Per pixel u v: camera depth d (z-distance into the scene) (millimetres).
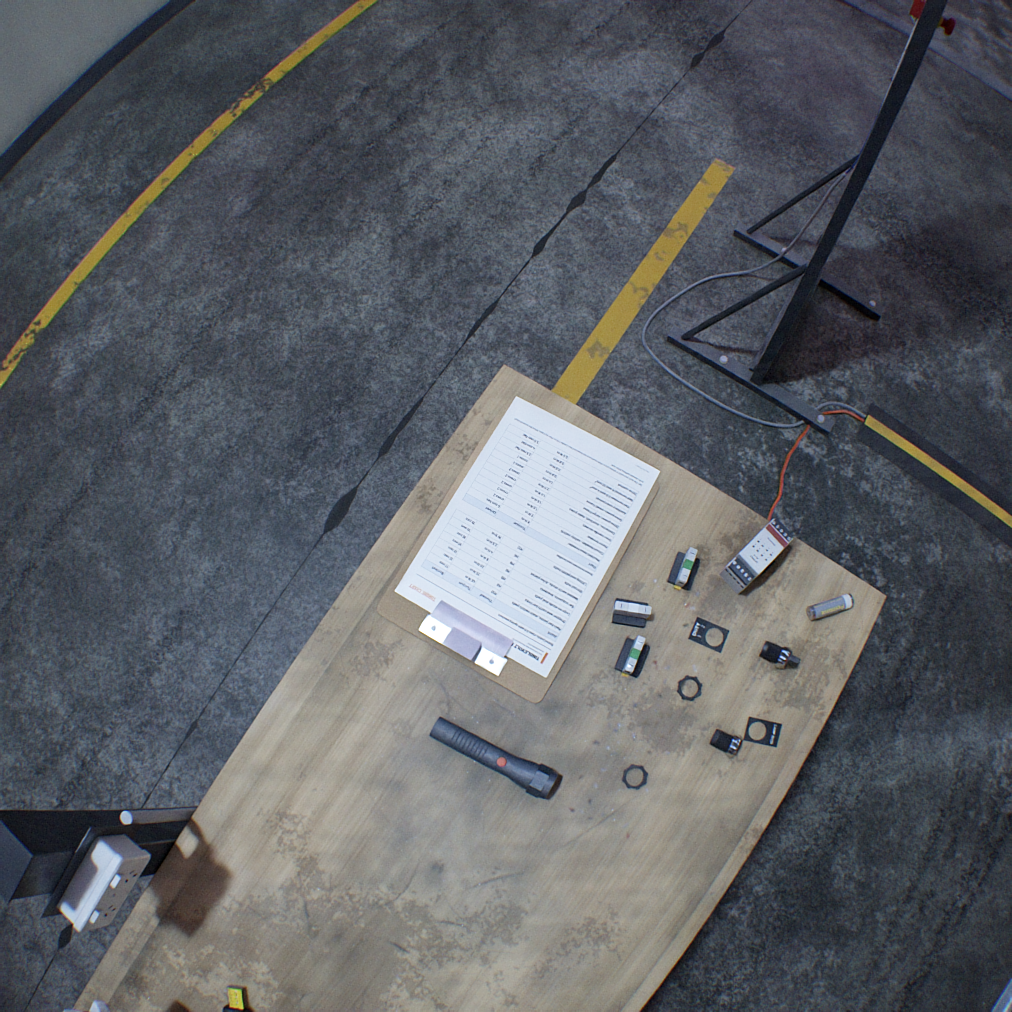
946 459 1981
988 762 1720
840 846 1682
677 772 913
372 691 952
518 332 2119
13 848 565
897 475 1975
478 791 912
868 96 2448
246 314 2163
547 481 1025
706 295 2150
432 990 831
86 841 655
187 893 868
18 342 2177
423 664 961
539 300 2150
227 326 2153
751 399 2048
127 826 733
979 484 1955
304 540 1953
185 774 1771
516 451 1040
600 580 985
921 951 1568
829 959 1586
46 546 1960
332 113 2415
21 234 2329
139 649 1870
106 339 2160
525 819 900
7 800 1732
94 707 1821
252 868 881
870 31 2598
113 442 2051
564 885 873
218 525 1969
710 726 929
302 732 937
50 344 2167
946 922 1588
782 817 1714
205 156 2380
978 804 1686
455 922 860
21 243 2315
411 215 2255
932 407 2037
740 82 2446
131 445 2047
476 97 2417
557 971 837
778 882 1663
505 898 870
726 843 882
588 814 900
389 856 888
